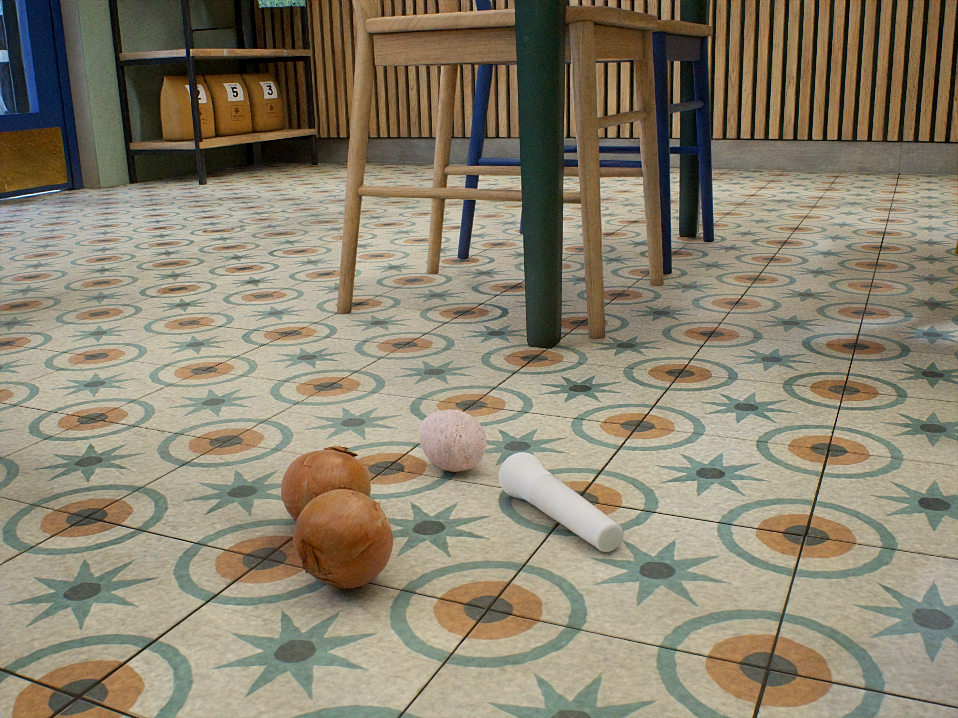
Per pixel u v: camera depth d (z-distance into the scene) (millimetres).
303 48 4121
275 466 959
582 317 1500
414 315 1543
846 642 635
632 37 1505
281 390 1192
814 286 1665
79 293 1786
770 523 808
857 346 1305
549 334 1328
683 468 925
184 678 618
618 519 825
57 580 745
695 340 1356
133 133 3747
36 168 3452
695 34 1841
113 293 1775
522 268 1884
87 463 978
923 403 1079
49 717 582
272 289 1765
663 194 1759
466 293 1685
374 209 2779
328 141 4316
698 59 1975
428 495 883
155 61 3538
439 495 883
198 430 1063
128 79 3693
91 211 2961
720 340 1352
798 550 761
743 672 608
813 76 3404
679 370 1224
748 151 3563
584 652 636
